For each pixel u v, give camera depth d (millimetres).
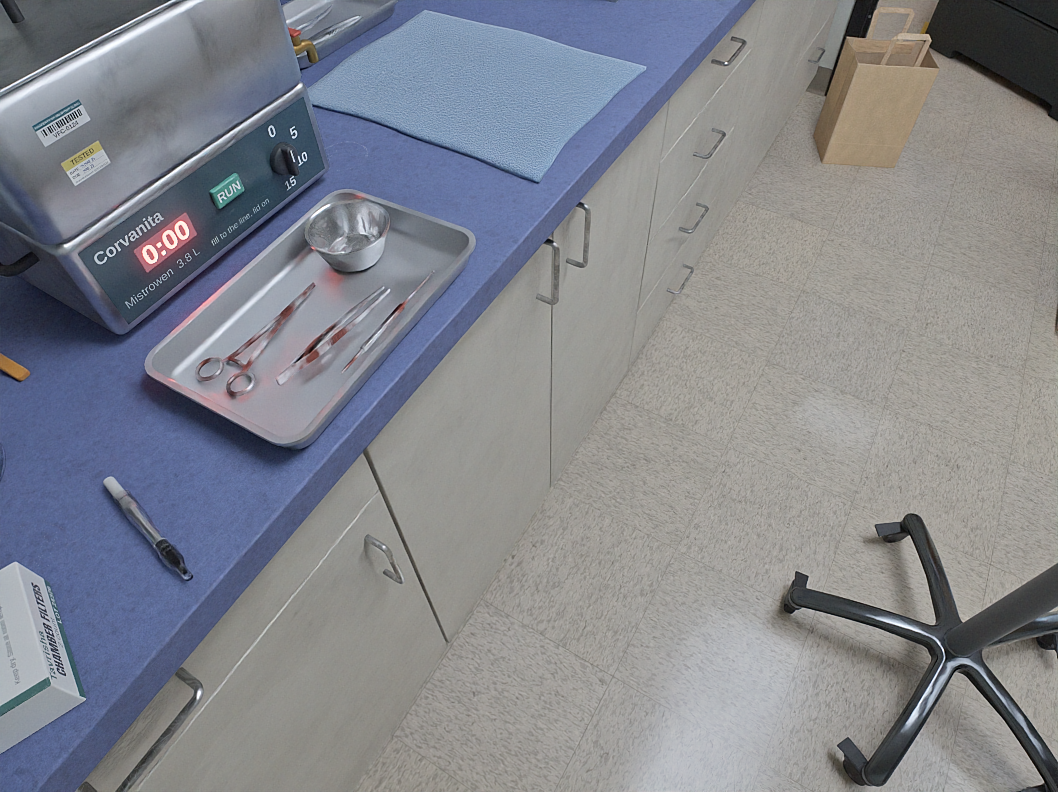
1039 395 1641
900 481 1504
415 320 596
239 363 577
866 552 1403
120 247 550
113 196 524
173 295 639
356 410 551
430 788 1156
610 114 814
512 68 881
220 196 612
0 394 569
